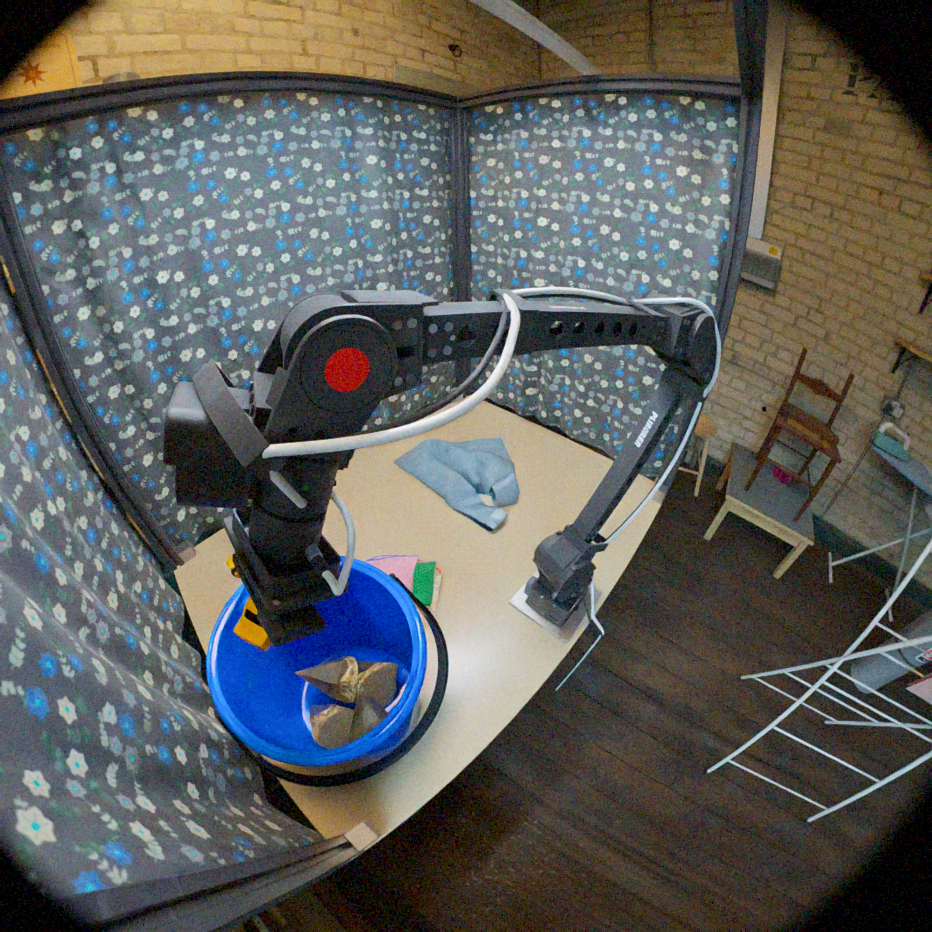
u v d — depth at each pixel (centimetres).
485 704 52.1
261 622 23.0
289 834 28.0
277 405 16.5
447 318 21.1
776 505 139.4
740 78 22.3
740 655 115.8
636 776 87.7
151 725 23.8
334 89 46.0
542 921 50.0
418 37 85.0
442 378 124.6
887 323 81.2
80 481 39.6
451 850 74.3
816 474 148.1
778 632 118.4
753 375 161.0
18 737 8.5
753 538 166.8
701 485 205.8
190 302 57.4
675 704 107.0
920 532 82.1
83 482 40.6
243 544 24.5
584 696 117.4
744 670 109.6
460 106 65.7
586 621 63.0
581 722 109.2
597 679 122.3
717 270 55.0
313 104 49.4
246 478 19.2
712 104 33.8
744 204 40.0
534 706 116.8
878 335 87.8
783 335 135.3
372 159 66.5
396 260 89.3
